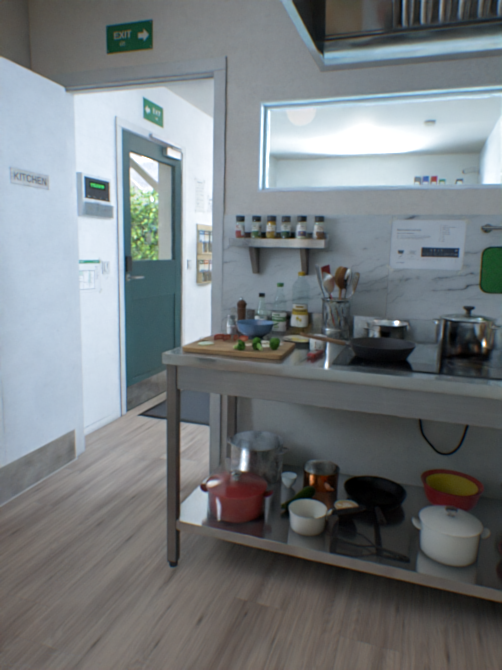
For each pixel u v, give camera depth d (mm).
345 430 2369
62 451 2776
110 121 3319
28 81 2339
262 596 1807
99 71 2500
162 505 2431
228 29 2273
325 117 4708
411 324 2170
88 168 3142
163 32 2375
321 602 1783
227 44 2285
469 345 1841
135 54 2437
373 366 1661
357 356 1816
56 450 2725
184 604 1756
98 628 1635
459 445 2068
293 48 2193
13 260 2329
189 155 4438
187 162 4412
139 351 3902
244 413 2528
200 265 4764
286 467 2414
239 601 1778
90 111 3119
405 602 1794
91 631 1622
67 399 2788
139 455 3012
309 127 5098
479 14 1801
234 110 2319
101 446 3134
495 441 2158
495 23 1799
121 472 2777
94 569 1934
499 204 2022
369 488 2208
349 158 6659
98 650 1546
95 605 1740
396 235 2157
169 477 1898
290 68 2210
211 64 2310
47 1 2551
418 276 2154
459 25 1843
